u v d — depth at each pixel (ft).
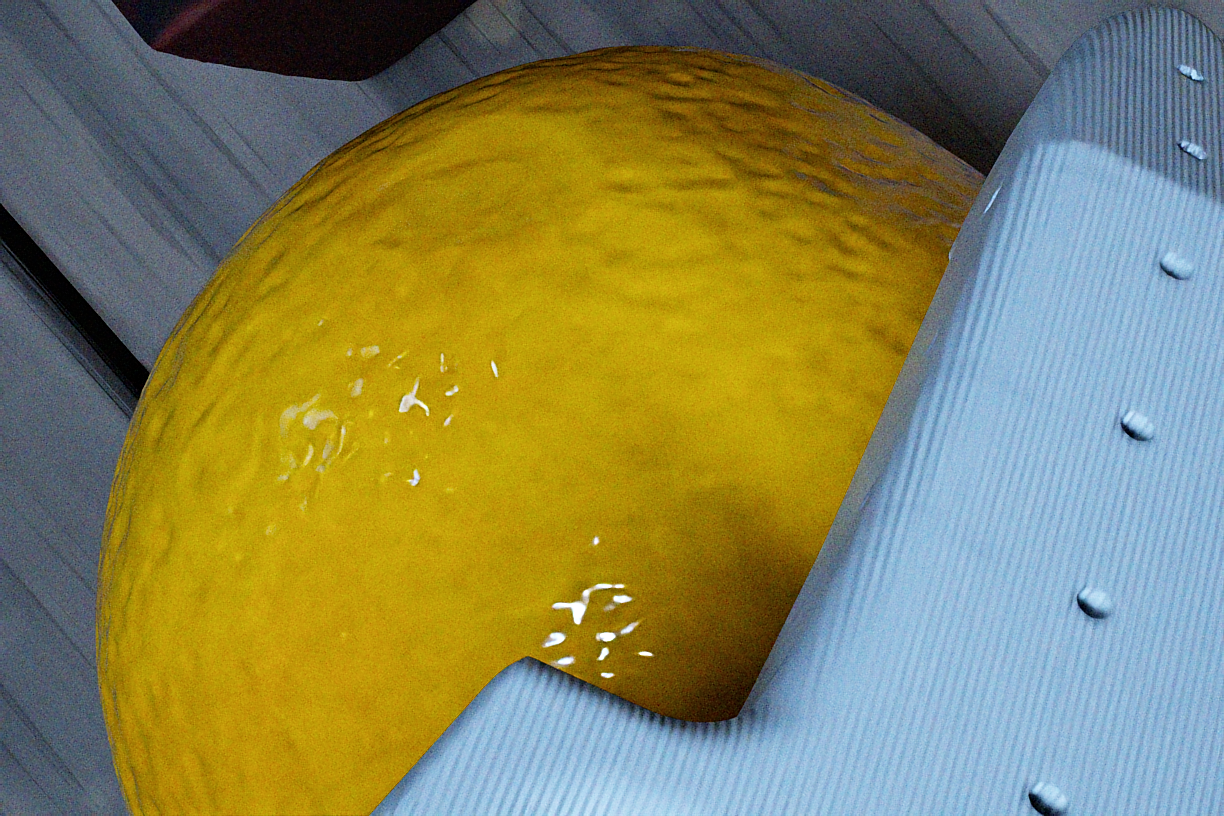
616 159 0.554
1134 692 0.420
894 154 0.593
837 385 0.525
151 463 0.571
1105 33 0.532
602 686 0.512
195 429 0.559
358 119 0.871
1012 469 0.437
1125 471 0.444
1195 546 0.440
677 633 0.512
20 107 0.888
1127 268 0.469
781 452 0.518
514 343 0.528
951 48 0.842
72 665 0.890
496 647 0.516
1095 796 0.408
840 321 0.532
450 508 0.522
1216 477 0.449
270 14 0.734
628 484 0.516
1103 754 0.412
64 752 0.892
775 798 0.392
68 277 0.891
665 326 0.526
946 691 0.410
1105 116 0.495
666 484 0.516
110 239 0.884
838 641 0.412
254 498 0.541
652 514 0.514
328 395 0.539
